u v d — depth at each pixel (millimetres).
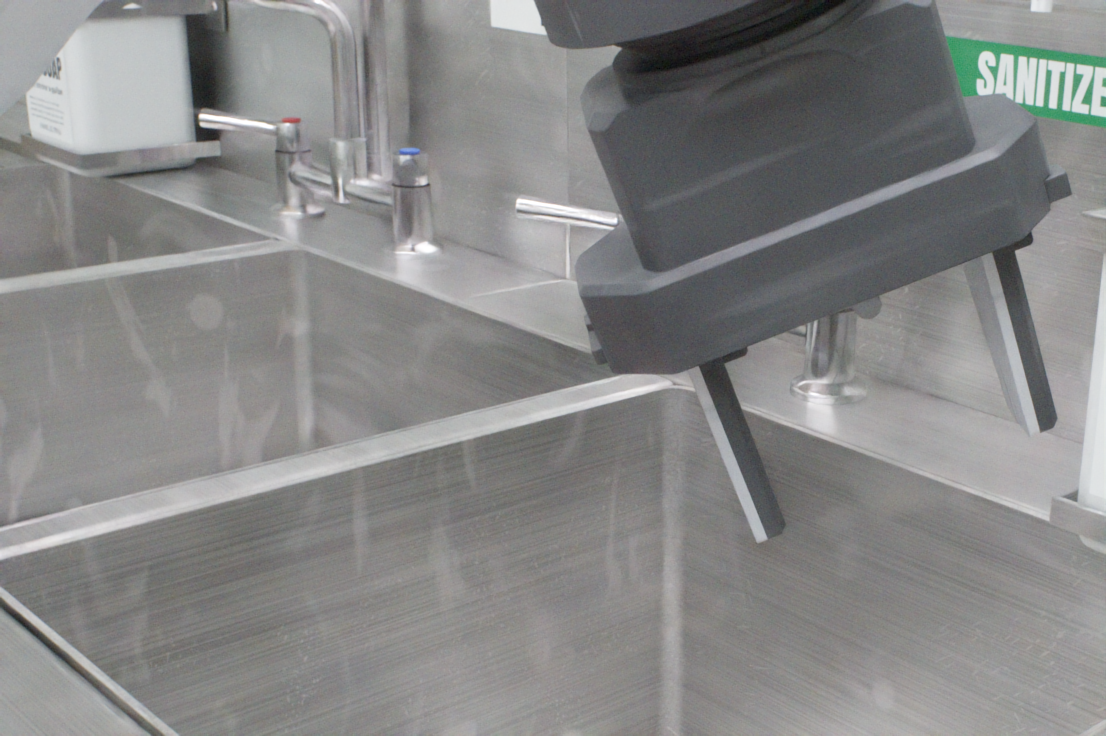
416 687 1003
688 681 1157
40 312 1272
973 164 380
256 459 1443
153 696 874
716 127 368
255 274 1397
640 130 365
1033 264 1013
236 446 1425
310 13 1402
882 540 992
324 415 1452
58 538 819
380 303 1346
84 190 1723
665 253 378
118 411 1339
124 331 1325
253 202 1582
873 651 1017
